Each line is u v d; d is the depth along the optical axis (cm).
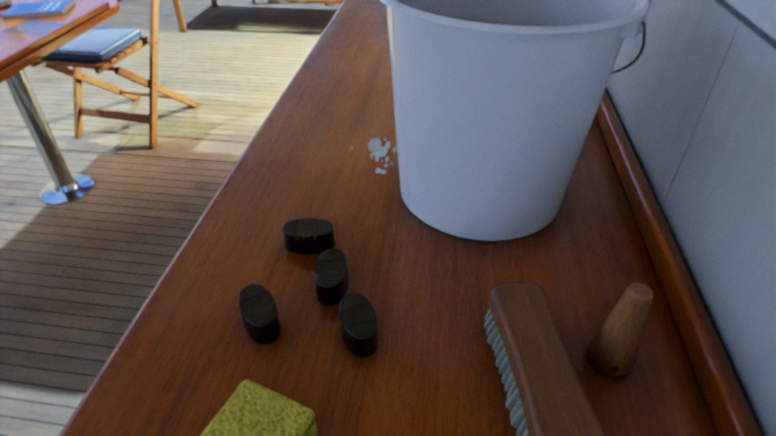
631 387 45.7
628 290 42.3
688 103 56.5
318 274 52.9
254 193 68.5
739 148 45.9
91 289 176.4
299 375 46.7
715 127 50.4
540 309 46.6
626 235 61.9
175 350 48.8
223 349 48.9
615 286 55.3
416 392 45.4
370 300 53.8
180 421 43.1
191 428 42.7
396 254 59.3
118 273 182.4
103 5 180.4
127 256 189.3
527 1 64.5
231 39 364.8
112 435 42.1
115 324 164.5
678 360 47.9
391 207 66.2
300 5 426.8
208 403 44.5
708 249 49.8
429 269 57.4
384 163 74.3
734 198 46.1
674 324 51.3
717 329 47.0
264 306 49.6
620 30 47.0
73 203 214.6
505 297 47.7
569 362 42.3
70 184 218.9
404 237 61.6
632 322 42.8
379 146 77.8
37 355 154.9
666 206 60.0
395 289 55.0
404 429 42.7
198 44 357.4
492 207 57.2
